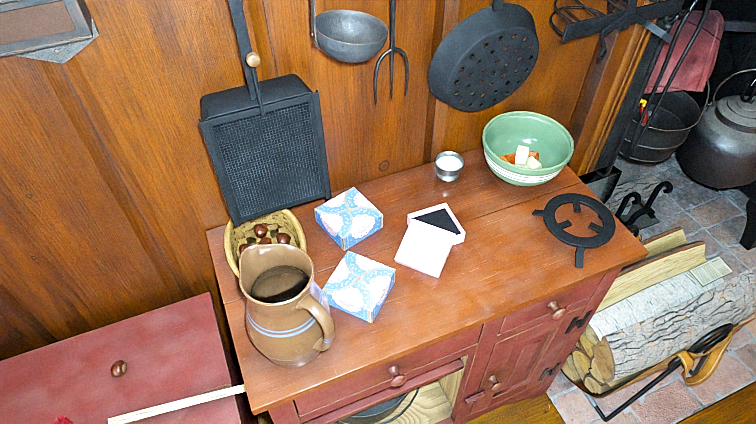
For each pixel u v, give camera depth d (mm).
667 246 1486
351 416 1257
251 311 763
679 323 1260
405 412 1422
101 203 911
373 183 1140
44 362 1017
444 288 959
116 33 720
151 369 1006
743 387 1590
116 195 915
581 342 1434
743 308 1310
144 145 863
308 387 836
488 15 862
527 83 1127
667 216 2040
